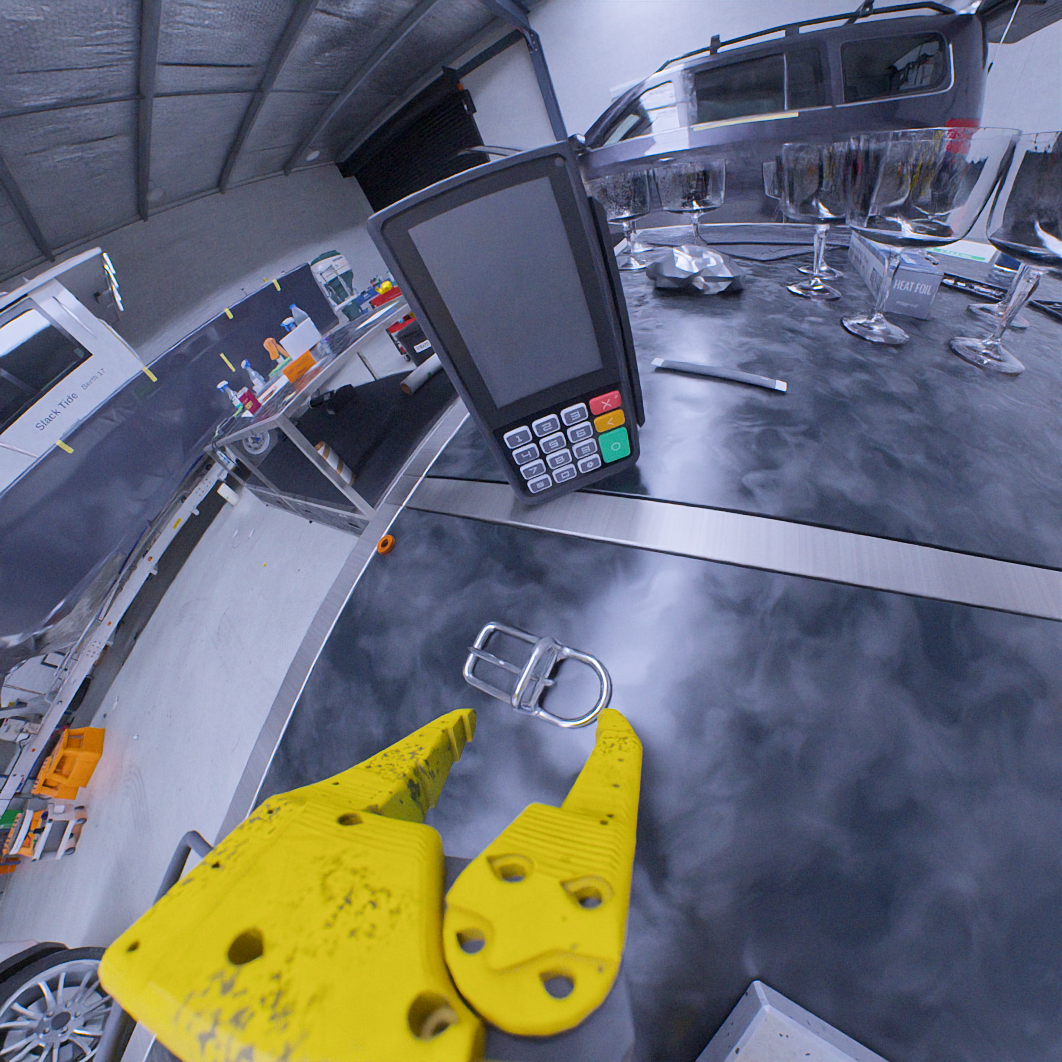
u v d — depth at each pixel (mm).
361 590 205
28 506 1029
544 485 185
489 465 234
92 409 1382
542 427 155
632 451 182
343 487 984
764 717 98
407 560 206
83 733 1374
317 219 5002
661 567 151
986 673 62
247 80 1453
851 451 145
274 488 1618
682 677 120
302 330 953
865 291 248
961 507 99
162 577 3116
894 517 115
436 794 68
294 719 159
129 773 1134
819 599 114
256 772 141
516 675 143
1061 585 56
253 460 3103
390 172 4875
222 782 945
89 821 938
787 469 155
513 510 201
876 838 54
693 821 85
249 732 1086
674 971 52
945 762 56
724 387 209
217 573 2171
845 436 152
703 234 535
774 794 80
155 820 864
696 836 81
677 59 1004
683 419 202
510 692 139
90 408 1413
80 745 1286
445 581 186
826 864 57
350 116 3204
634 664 130
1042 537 69
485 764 121
